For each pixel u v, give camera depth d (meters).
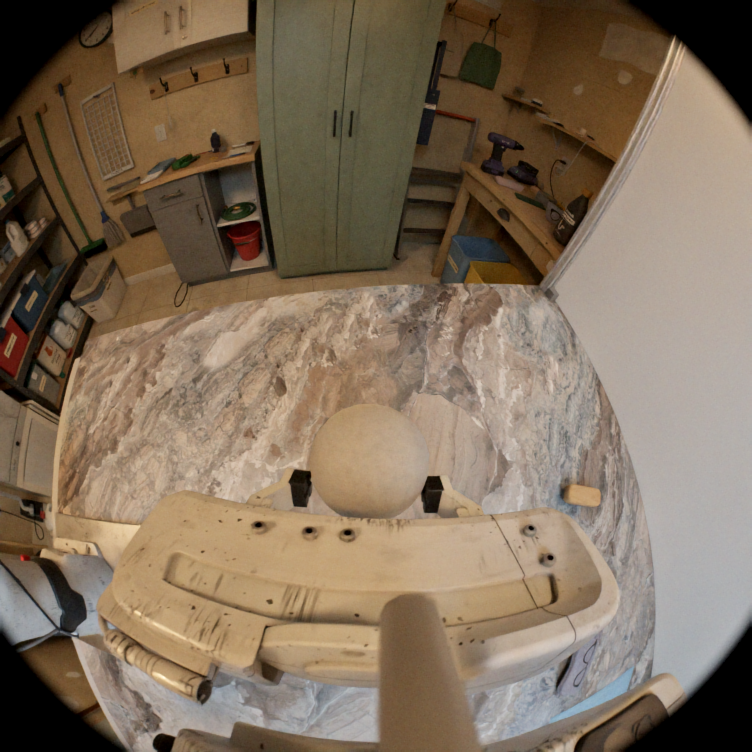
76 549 0.194
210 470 0.361
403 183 1.241
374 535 0.096
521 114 1.029
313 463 0.140
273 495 0.128
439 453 0.419
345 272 1.839
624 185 0.326
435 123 1.212
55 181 0.577
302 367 0.467
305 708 0.181
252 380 0.444
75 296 1.082
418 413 0.449
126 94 0.465
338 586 0.071
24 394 0.657
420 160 1.461
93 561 0.199
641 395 0.415
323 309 0.534
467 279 1.516
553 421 0.469
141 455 0.346
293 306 0.531
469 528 0.098
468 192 1.301
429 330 0.538
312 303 0.539
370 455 0.126
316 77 0.654
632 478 0.416
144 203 1.147
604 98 0.482
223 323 0.494
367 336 0.513
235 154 0.948
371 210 1.376
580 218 0.674
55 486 0.261
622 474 0.420
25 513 0.513
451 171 1.558
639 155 0.248
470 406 0.466
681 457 0.297
